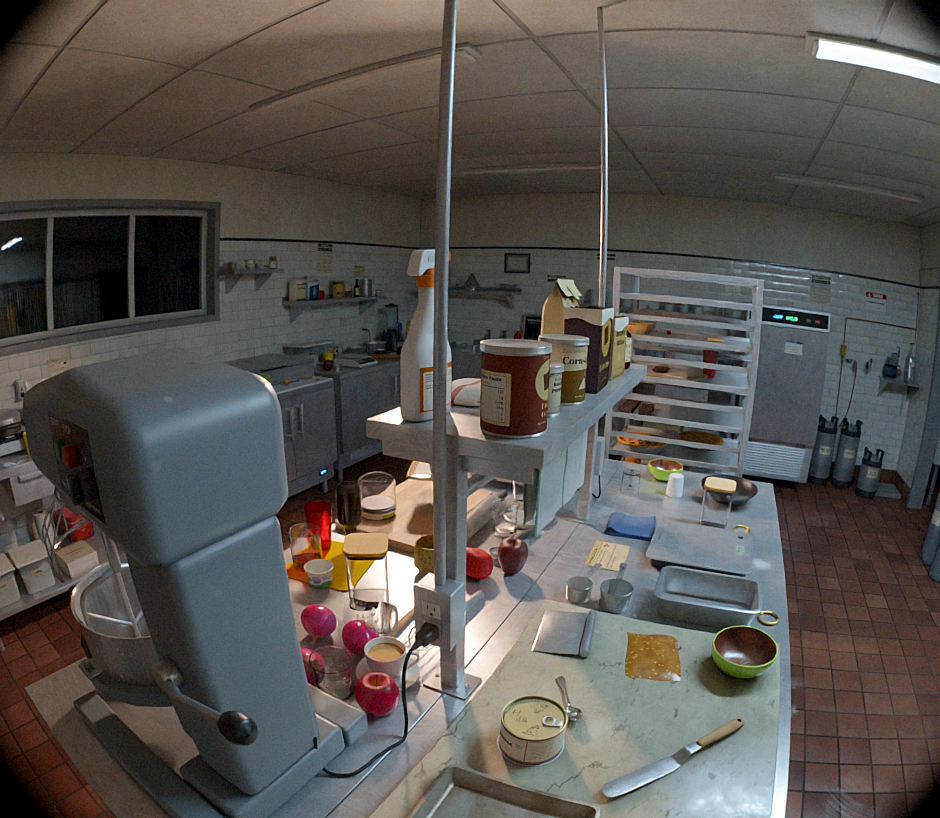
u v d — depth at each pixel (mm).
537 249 5325
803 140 2221
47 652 1723
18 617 1883
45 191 2147
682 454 2329
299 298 4189
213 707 480
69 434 443
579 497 1620
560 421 861
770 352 3856
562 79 1994
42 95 1341
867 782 1170
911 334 3733
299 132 2787
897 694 1573
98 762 552
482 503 1617
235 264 3468
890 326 3833
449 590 801
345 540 1153
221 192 3416
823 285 4095
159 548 420
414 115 2602
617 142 2978
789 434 3897
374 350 5032
